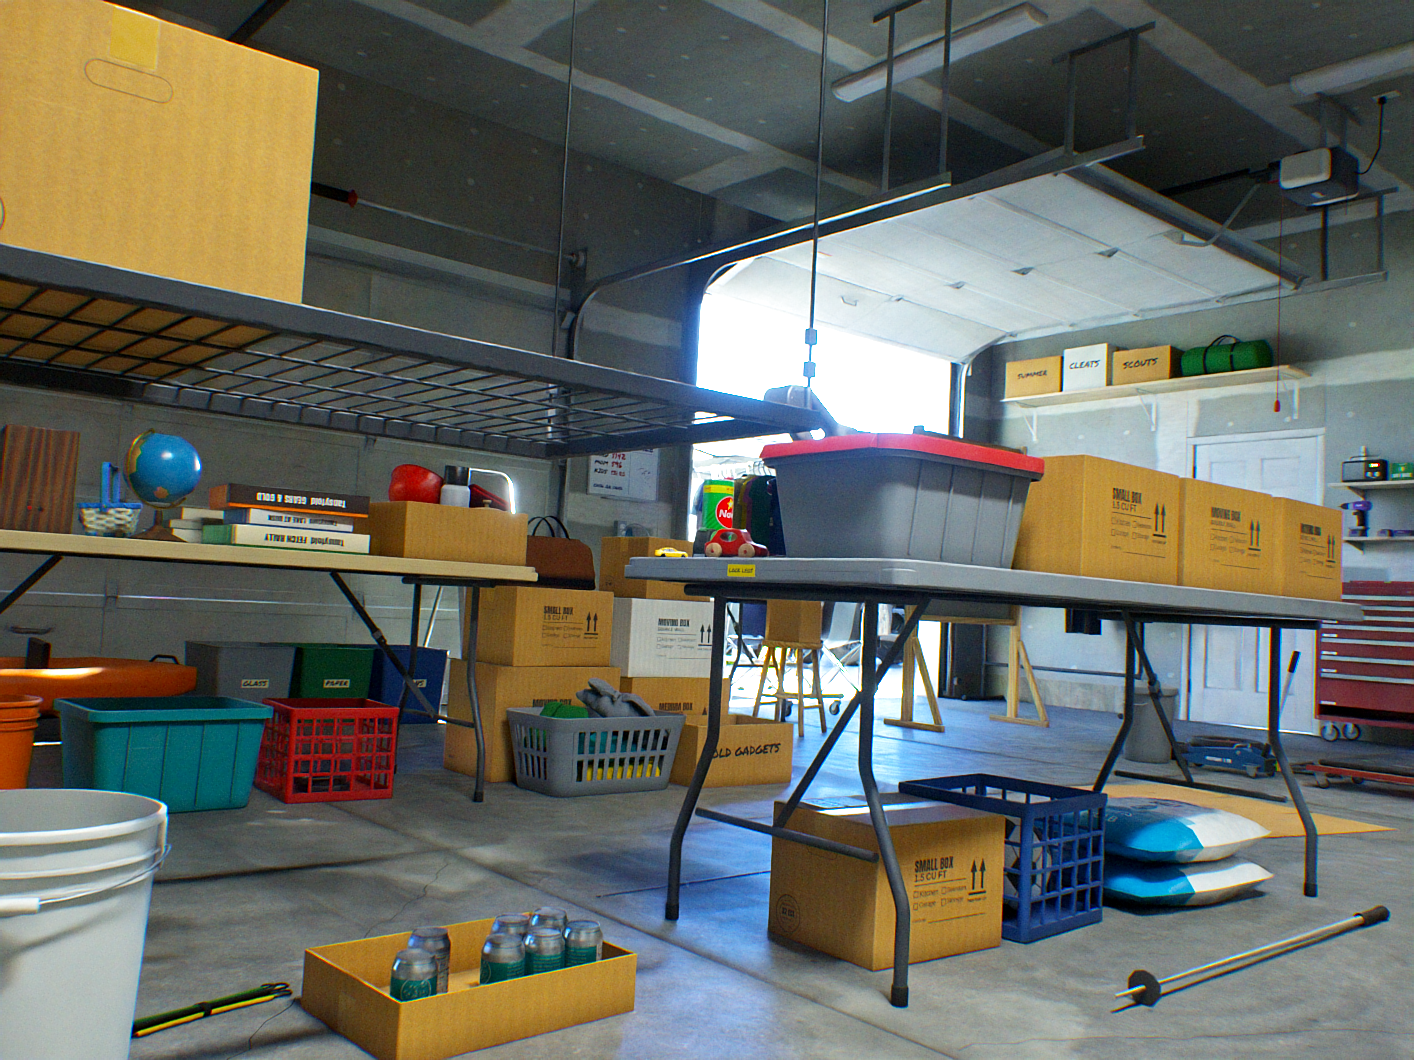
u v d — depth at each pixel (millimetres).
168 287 1191
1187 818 2836
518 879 2728
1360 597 7279
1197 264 7439
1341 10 5315
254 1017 1774
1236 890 2874
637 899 2597
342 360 6380
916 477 2068
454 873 2747
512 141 7156
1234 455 8503
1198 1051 1841
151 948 2077
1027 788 2776
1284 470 8227
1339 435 7948
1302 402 8152
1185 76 6028
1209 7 5349
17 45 1196
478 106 6862
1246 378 8274
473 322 6894
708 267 7873
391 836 3120
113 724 3141
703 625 4710
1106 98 6327
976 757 5602
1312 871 2980
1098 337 9409
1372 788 5221
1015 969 2224
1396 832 4053
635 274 6844
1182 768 3214
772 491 7525
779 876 2380
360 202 6420
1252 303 8478
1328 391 8026
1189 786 3240
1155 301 8270
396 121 6673
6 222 1187
